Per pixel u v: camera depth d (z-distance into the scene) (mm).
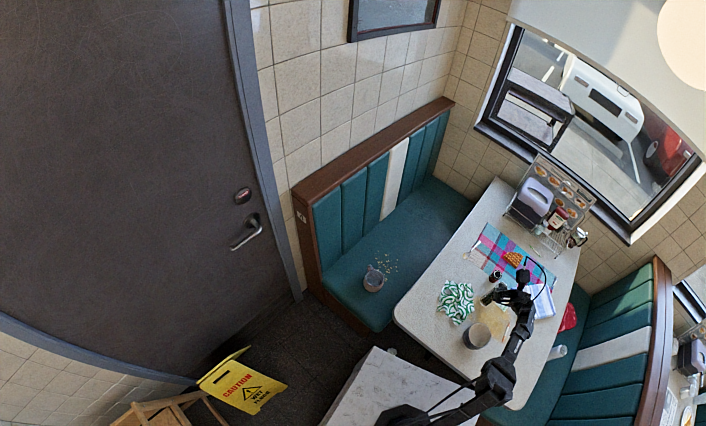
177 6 327
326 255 1269
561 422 780
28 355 329
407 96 1170
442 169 1836
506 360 542
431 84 1275
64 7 169
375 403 754
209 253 827
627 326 803
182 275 774
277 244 1102
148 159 483
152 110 427
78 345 502
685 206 627
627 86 654
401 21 779
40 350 367
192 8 351
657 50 451
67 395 488
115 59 303
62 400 468
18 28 122
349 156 1044
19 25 121
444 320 970
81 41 231
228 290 1041
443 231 1579
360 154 1055
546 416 897
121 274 564
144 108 410
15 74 158
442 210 1677
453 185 1847
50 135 269
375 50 806
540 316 947
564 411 822
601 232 1128
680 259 718
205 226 747
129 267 579
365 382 798
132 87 363
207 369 1312
